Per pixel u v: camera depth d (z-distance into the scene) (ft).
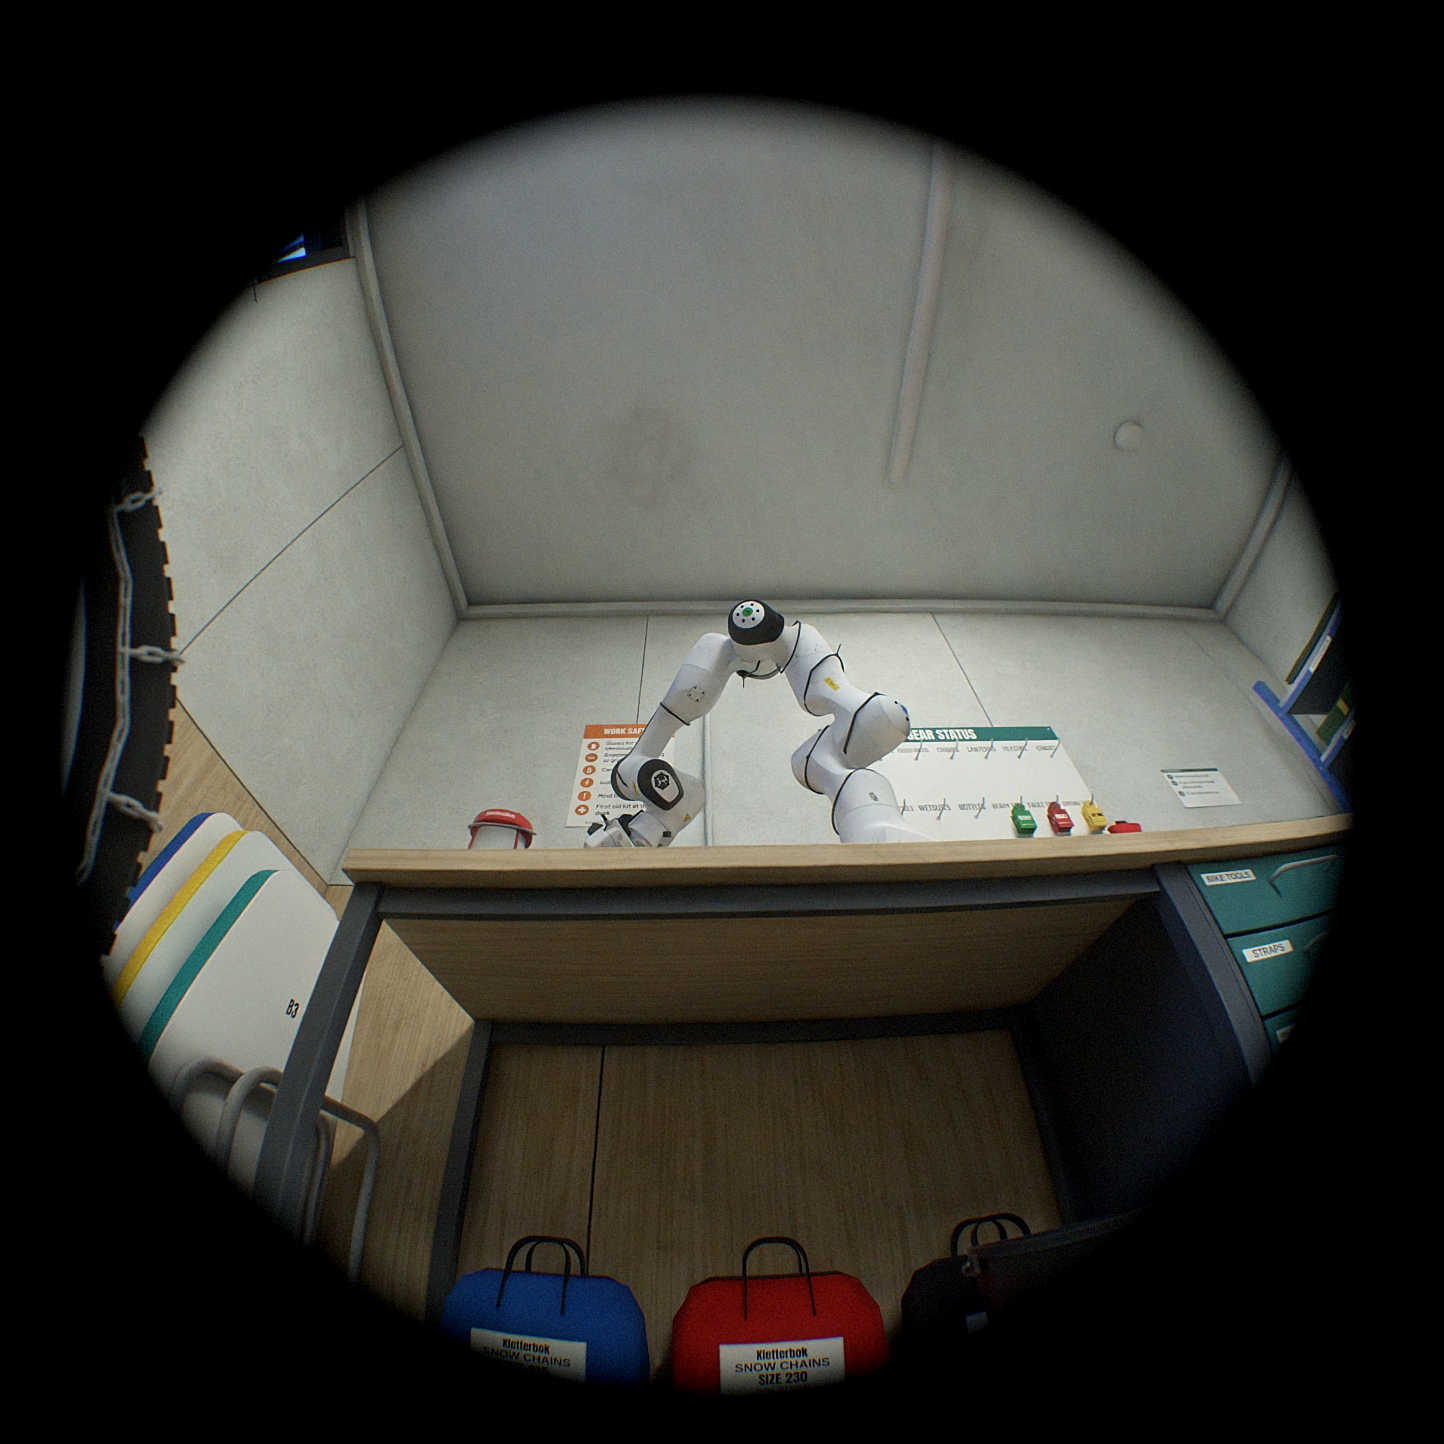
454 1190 3.001
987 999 3.686
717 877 2.473
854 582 7.752
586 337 5.595
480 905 2.432
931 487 6.806
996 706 6.328
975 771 5.572
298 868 4.327
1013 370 5.804
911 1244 2.952
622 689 6.559
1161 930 2.568
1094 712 6.260
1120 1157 2.655
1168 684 6.644
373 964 4.204
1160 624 7.633
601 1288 2.366
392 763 5.733
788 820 5.207
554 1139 3.397
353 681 5.180
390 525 5.789
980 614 7.697
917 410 6.158
